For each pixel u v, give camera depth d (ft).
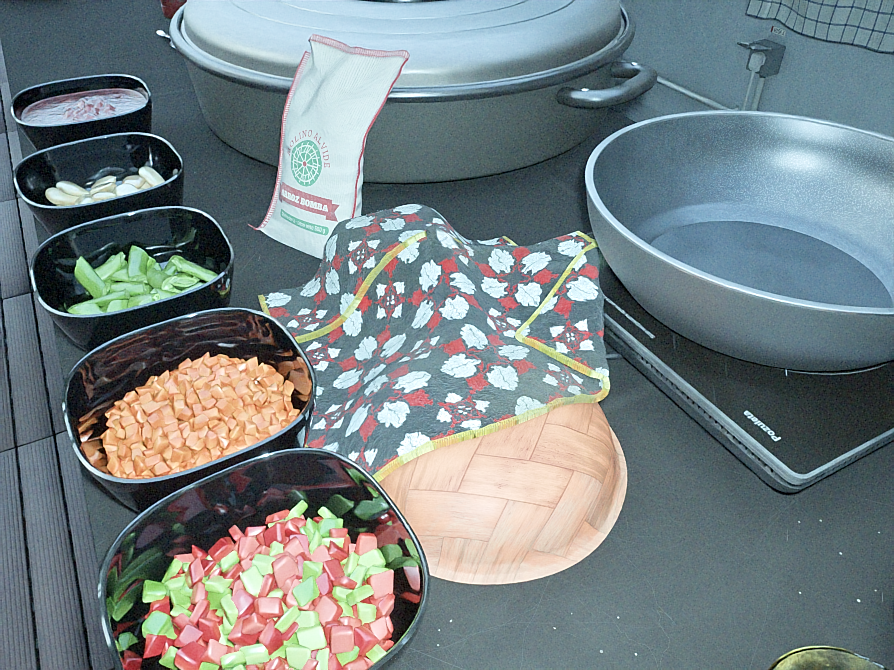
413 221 2.117
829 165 2.109
